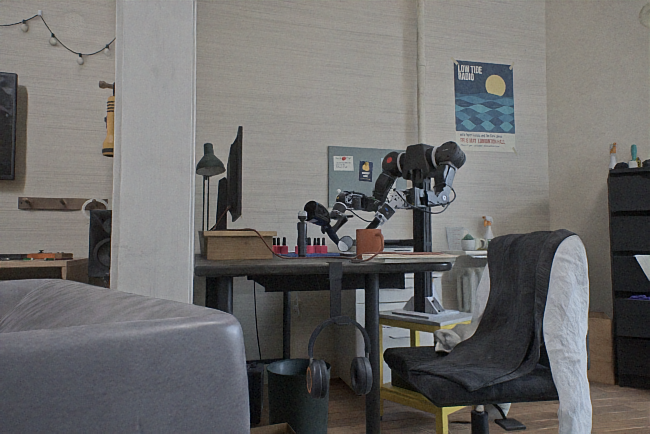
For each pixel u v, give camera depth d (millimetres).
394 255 1232
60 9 2519
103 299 606
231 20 2767
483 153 3194
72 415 341
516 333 1322
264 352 2706
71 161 2488
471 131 3176
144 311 514
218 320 433
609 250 3133
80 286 741
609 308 3117
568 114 3292
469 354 1335
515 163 3260
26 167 2430
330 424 2074
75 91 2514
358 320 2439
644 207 2591
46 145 2461
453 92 3157
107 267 2177
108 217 2193
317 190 2852
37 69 2471
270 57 2820
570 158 3271
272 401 1863
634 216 2638
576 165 3251
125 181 1049
